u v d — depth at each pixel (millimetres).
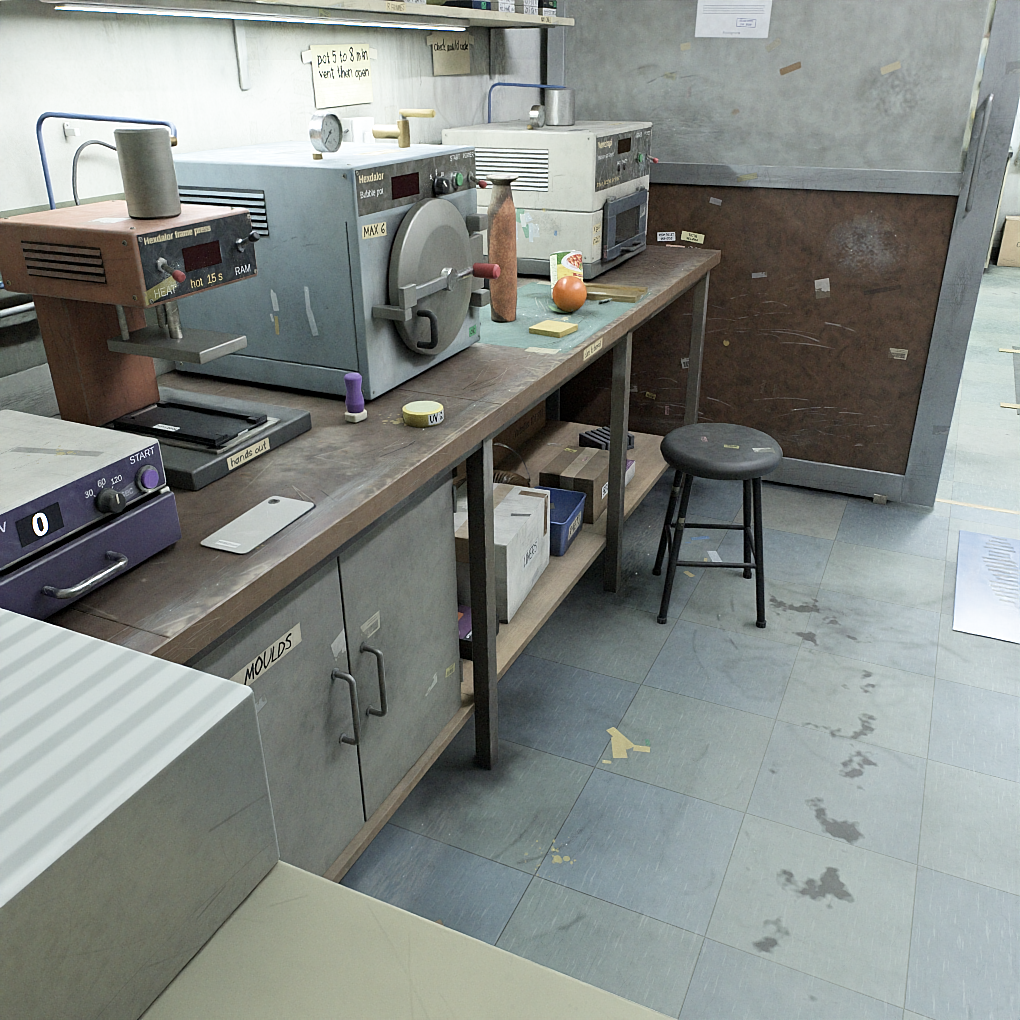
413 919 180
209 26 1660
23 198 1391
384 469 1291
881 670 2164
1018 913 1546
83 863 142
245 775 176
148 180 1184
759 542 2257
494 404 1533
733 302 2940
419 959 172
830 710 2033
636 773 1858
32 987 137
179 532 1074
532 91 2888
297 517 1151
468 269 1638
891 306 2746
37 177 1406
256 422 1349
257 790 181
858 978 1439
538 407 3101
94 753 157
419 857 1666
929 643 2263
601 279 2408
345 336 1489
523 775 1856
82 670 179
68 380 1335
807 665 2185
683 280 2437
